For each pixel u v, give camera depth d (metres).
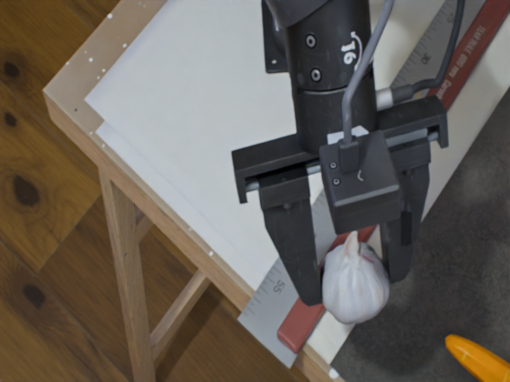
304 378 1.618
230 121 0.935
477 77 0.951
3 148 1.805
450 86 0.933
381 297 0.676
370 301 0.672
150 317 1.665
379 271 0.680
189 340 1.648
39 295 1.685
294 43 0.605
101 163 0.950
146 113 0.940
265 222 0.651
